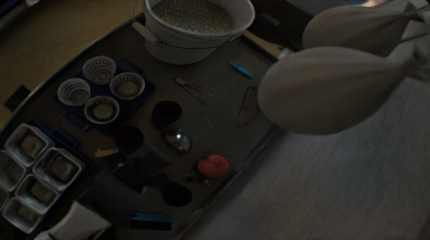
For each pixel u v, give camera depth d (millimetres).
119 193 262
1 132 439
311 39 363
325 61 218
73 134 560
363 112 220
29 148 460
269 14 945
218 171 620
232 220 578
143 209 599
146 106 647
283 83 249
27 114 509
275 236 410
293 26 969
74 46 1323
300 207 441
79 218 238
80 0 1340
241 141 736
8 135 475
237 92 755
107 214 270
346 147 490
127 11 1488
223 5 583
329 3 903
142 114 640
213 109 718
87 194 244
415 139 331
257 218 511
